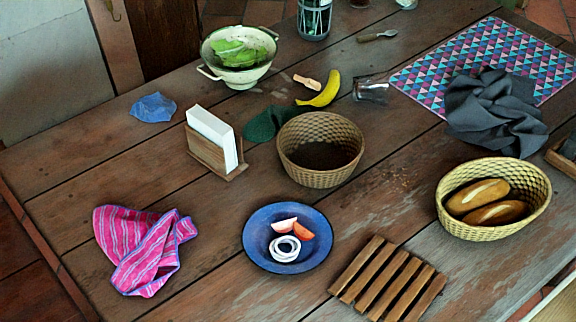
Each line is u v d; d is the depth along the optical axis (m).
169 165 1.284
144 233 1.125
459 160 1.297
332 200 1.223
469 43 1.564
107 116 1.383
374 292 1.065
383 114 1.390
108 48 2.399
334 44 1.565
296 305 1.066
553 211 1.206
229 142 1.191
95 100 2.542
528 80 1.465
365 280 1.081
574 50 1.552
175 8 2.500
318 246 1.134
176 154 1.306
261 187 1.244
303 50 1.547
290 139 1.291
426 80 1.466
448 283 1.096
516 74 1.482
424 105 1.407
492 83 1.397
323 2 1.473
